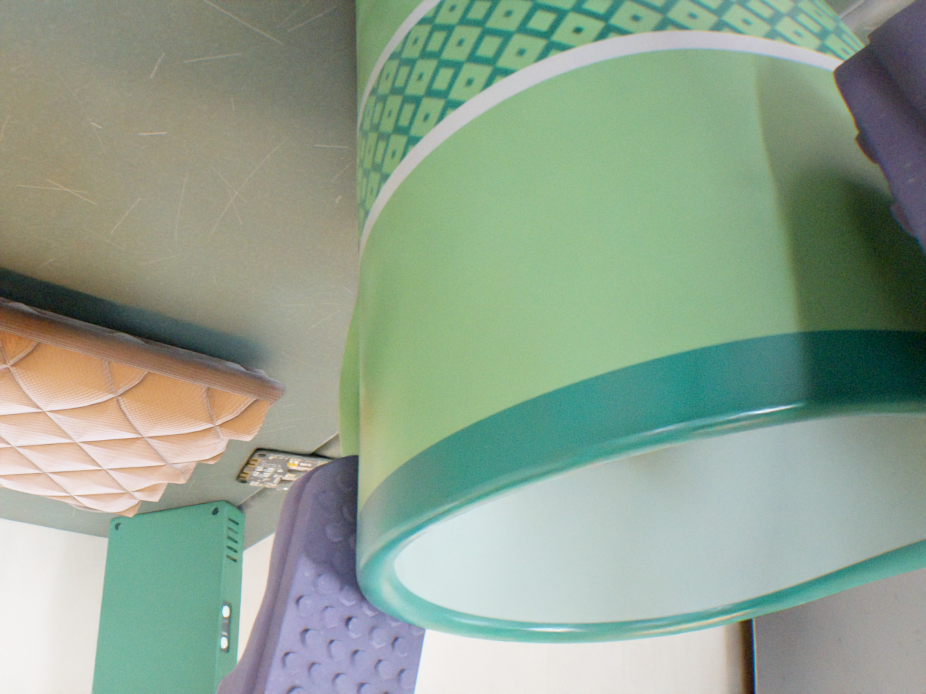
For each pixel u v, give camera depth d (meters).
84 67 0.170
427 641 0.503
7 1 0.156
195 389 0.255
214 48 0.161
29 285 0.249
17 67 0.172
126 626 0.400
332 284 0.231
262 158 0.189
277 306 0.244
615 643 0.544
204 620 0.373
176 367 0.250
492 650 0.513
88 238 0.225
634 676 0.538
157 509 0.415
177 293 0.244
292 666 0.108
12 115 0.186
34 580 0.456
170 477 0.302
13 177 0.205
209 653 0.365
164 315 0.256
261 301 0.243
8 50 0.168
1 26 0.162
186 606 0.383
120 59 0.167
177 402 0.255
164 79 0.171
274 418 0.311
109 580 0.419
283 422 0.313
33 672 0.436
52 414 0.262
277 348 0.265
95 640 0.451
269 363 0.274
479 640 0.514
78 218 0.218
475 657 0.508
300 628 0.112
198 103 0.176
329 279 0.229
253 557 0.494
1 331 0.239
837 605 0.605
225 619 0.374
